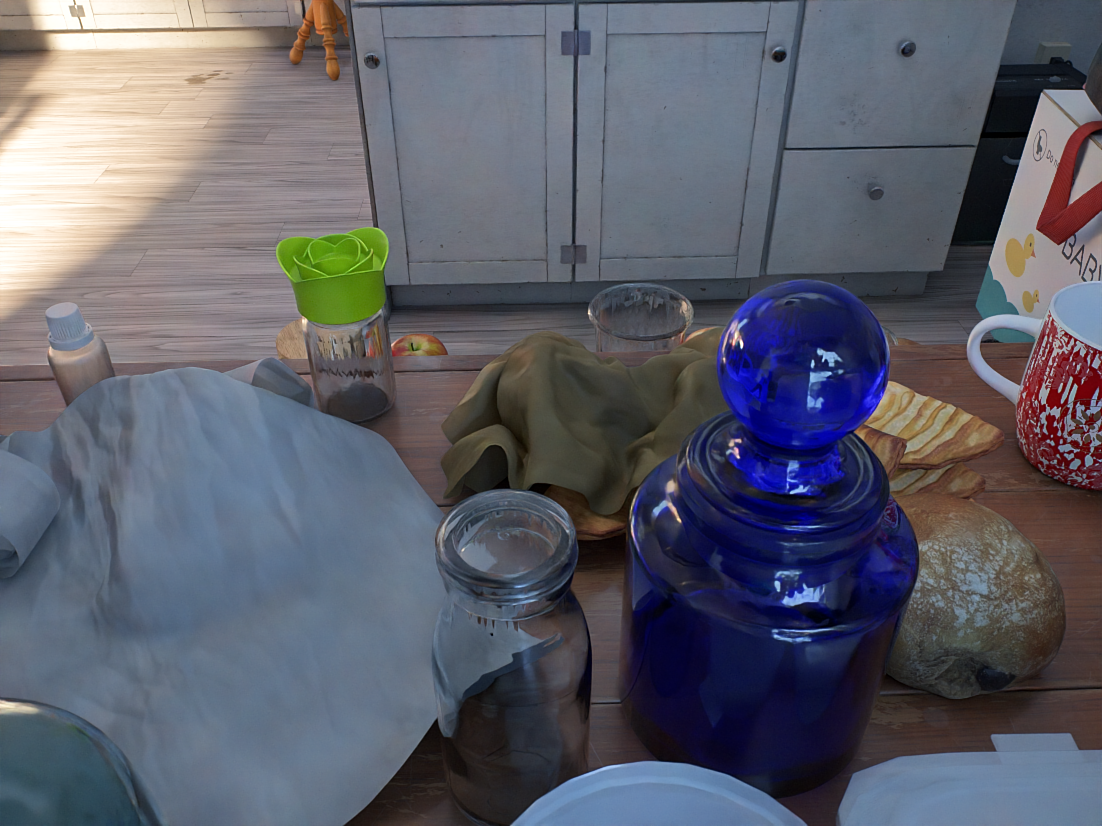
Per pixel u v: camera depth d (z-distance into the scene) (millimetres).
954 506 429
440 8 1774
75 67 3763
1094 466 509
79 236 2565
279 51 3920
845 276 2249
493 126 1919
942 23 1820
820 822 372
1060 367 497
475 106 1893
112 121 3272
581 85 1870
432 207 2022
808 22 1811
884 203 2045
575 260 2103
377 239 545
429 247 2079
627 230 2069
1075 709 413
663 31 1813
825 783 386
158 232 2582
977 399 597
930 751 397
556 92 1877
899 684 425
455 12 1779
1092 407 490
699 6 1787
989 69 1877
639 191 2015
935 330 2159
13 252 2493
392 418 584
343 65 3764
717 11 1794
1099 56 998
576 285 2240
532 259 2105
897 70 1872
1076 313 539
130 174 2902
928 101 1912
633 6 1783
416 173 1975
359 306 526
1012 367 625
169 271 2404
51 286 2346
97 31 3915
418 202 2014
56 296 2306
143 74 3686
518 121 1915
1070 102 1093
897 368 625
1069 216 996
